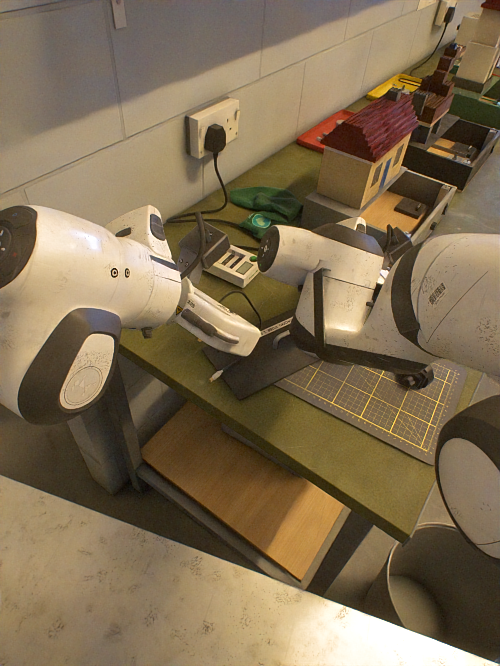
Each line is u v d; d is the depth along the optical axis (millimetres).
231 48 980
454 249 353
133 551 745
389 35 1632
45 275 329
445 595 1317
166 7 794
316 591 1055
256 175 1246
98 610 686
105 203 889
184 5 824
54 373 353
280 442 693
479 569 1170
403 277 392
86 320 363
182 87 914
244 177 1235
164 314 457
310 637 678
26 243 320
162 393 1467
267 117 1223
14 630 663
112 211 914
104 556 737
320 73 1349
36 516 774
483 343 311
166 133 937
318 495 1360
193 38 878
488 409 263
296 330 618
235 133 1075
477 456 252
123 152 866
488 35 1460
